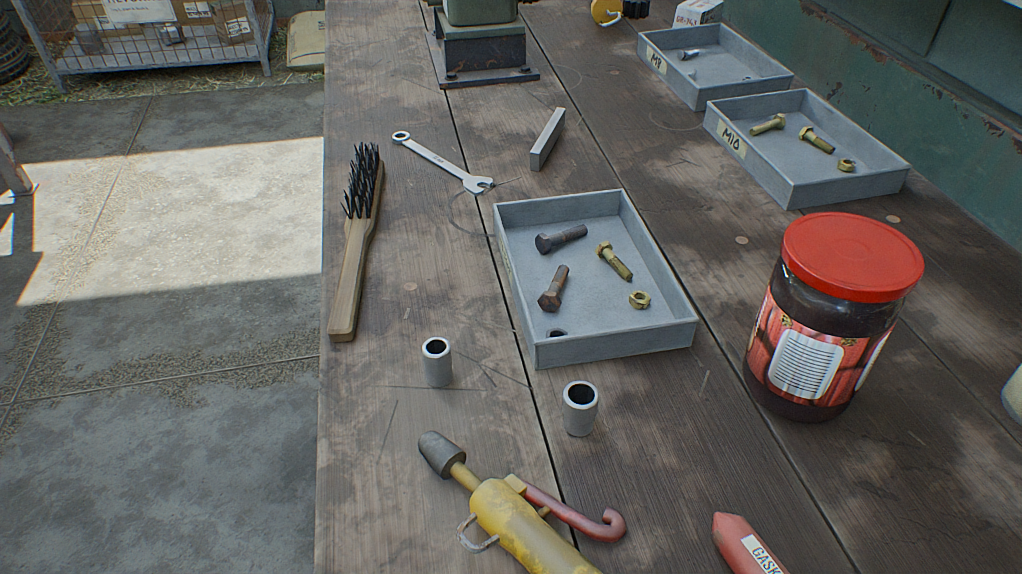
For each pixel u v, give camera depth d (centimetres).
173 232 219.7
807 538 44.4
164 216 226.5
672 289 59.1
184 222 223.9
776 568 40.0
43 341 183.5
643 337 55.3
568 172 78.8
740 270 65.0
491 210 73.1
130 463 153.6
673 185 76.5
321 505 46.4
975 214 71.4
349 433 50.9
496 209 67.1
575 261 65.8
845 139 81.3
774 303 46.7
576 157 81.4
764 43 105.3
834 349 44.8
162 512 144.3
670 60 94.2
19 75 311.2
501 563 43.2
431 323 59.8
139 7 281.5
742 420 51.6
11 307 193.2
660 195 74.9
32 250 213.0
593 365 55.9
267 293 196.8
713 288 63.1
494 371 55.4
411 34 111.4
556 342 53.5
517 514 42.3
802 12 95.1
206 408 165.1
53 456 155.4
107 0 277.7
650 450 49.6
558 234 66.7
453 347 57.5
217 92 297.5
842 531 44.8
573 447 49.8
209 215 226.9
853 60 86.2
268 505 145.1
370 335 58.7
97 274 203.9
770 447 49.7
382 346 57.7
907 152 79.4
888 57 80.6
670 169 79.1
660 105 91.5
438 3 98.4
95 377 173.1
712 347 57.4
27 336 184.5
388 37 110.5
